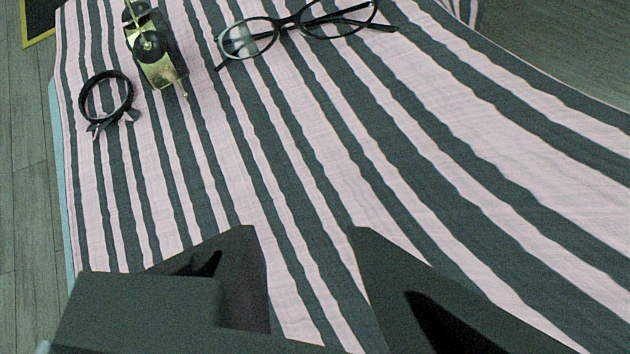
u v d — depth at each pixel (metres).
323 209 0.336
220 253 0.103
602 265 0.283
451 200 0.309
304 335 0.309
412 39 0.362
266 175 0.367
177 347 0.069
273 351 0.063
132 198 0.421
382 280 0.092
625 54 1.054
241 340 0.066
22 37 2.091
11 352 1.369
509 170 0.306
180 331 0.071
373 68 0.365
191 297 0.075
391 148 0.334
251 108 0.401
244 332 0.067
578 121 0.311
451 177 0.314
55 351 0.081
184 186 0.399
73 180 0.468
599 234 0.287
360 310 0.302
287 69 0.401
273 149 0.374
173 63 0.393
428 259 0.300
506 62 0.338
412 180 0.320
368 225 0.319
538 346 0.081
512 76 0.330
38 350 0.085
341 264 0.316
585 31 1.088
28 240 1.527
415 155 0.326
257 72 0.414
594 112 0.314
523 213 0.297
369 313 0.300
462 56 0.343
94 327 0.078
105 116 0.465
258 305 0.101
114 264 0.400
